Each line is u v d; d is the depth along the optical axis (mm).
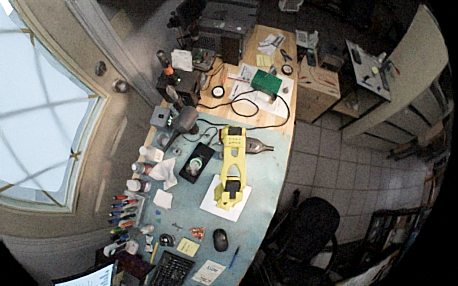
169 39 966
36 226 185
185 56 680
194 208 547
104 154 670
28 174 236
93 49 485
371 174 1030
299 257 569
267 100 701
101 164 652
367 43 1800
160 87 613
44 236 201
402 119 519
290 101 686
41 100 307
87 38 438
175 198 570
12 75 170
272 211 499
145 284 365
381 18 1410
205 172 604
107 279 197
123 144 819
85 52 452
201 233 495
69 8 301
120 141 788
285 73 734
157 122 610
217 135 660
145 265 411
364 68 718
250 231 483
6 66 137
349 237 779
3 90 141
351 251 652
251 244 456
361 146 1202
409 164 788
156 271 398
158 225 523
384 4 1139
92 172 590
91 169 583
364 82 669
